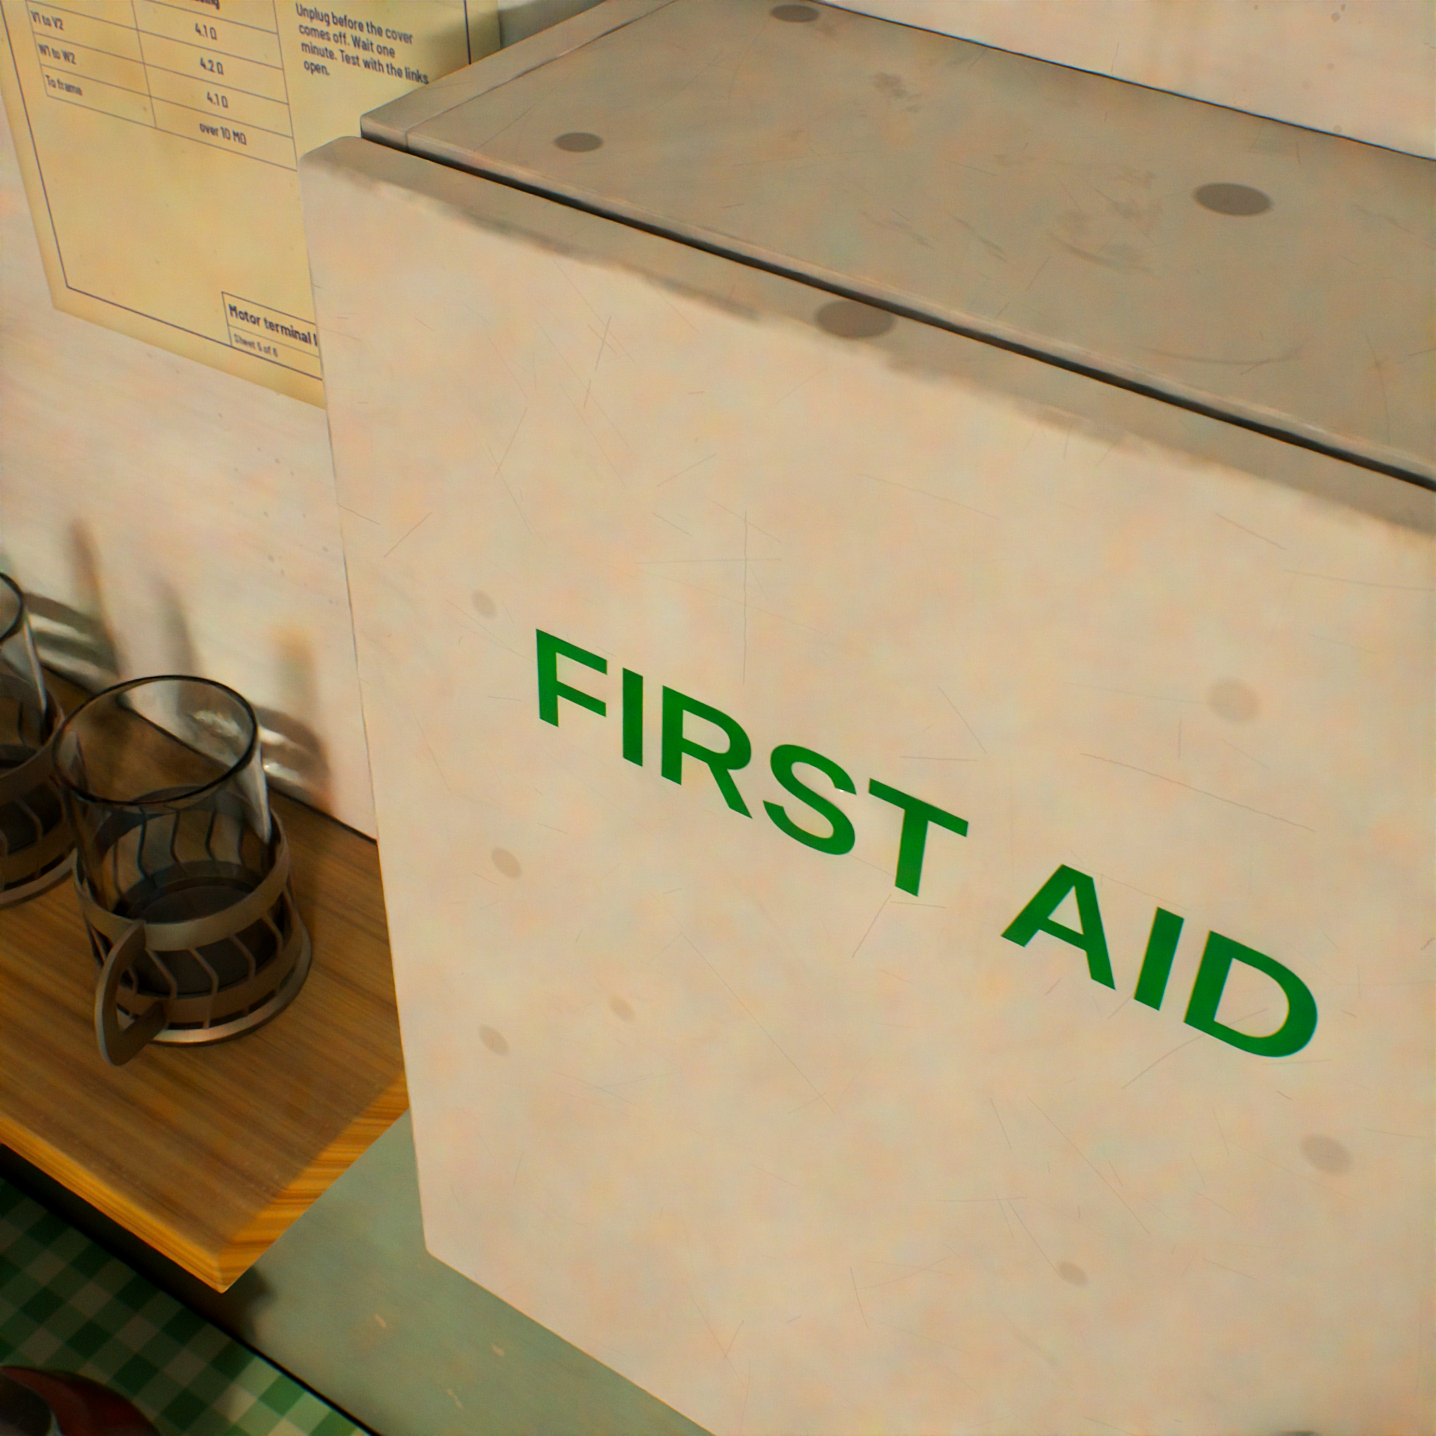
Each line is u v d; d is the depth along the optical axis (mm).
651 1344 526
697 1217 475
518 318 340
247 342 601
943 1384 451
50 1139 609
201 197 576
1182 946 331
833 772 357
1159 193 348
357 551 405
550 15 467
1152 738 310
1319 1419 379
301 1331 1049
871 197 343
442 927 469
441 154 357
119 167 591
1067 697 315
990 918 355
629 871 412
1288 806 301
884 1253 436
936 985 374
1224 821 310
